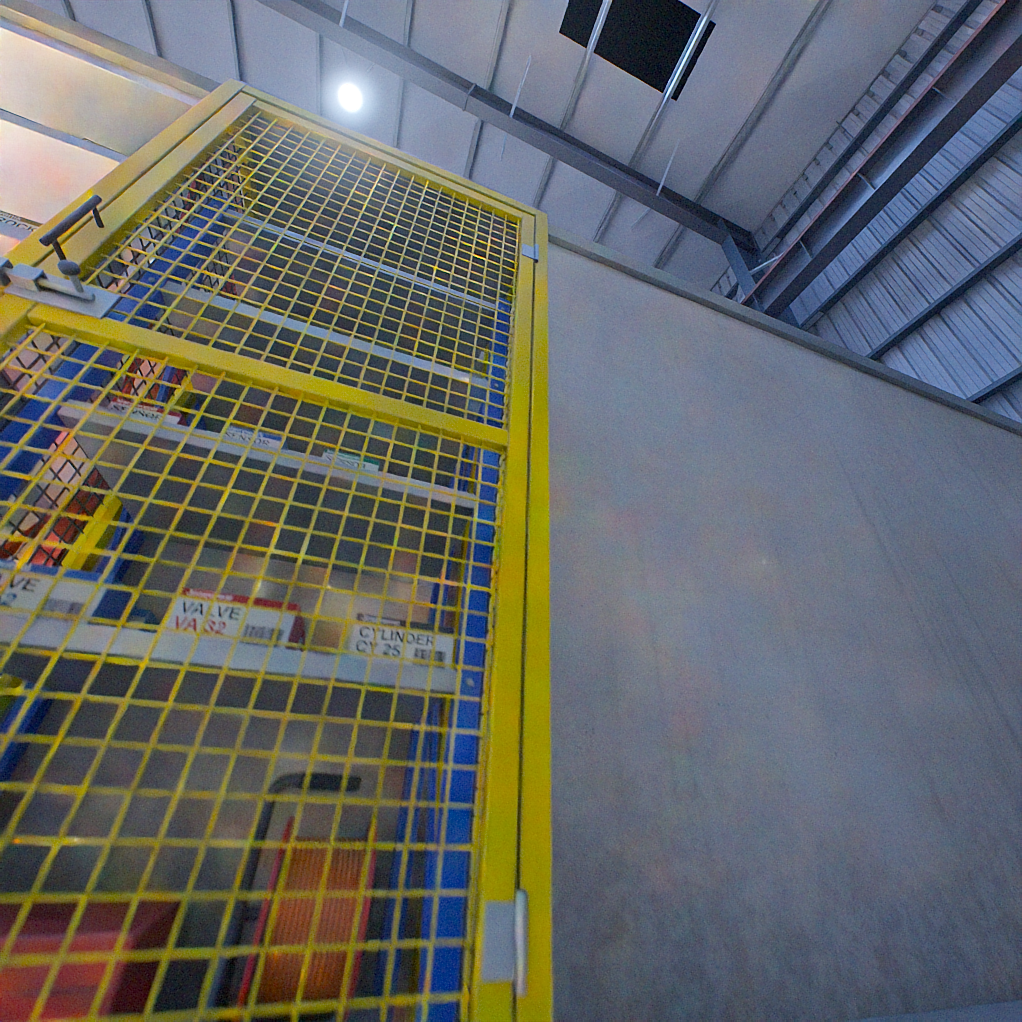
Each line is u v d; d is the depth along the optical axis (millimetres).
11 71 1125
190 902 810
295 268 1168
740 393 2473
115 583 654
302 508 914
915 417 3173
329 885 630
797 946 1125
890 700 1673
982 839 1493
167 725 924
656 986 984
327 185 1365
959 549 2431
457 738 662
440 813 627
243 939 809
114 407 788
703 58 7338
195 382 1098
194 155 949
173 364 692
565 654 1313
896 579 2084
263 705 903
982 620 2157
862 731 1551
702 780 1261
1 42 1081
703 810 1219
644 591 1534
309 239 1131
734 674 1487
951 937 1279
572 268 2539
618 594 1489
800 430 2495
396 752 1040
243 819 891
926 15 6624
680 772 1251
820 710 1535
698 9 6926
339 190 1375
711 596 1629
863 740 1533
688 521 1792
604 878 1055
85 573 637
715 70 7419
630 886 1065
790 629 1682
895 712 1651
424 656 740
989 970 1268
